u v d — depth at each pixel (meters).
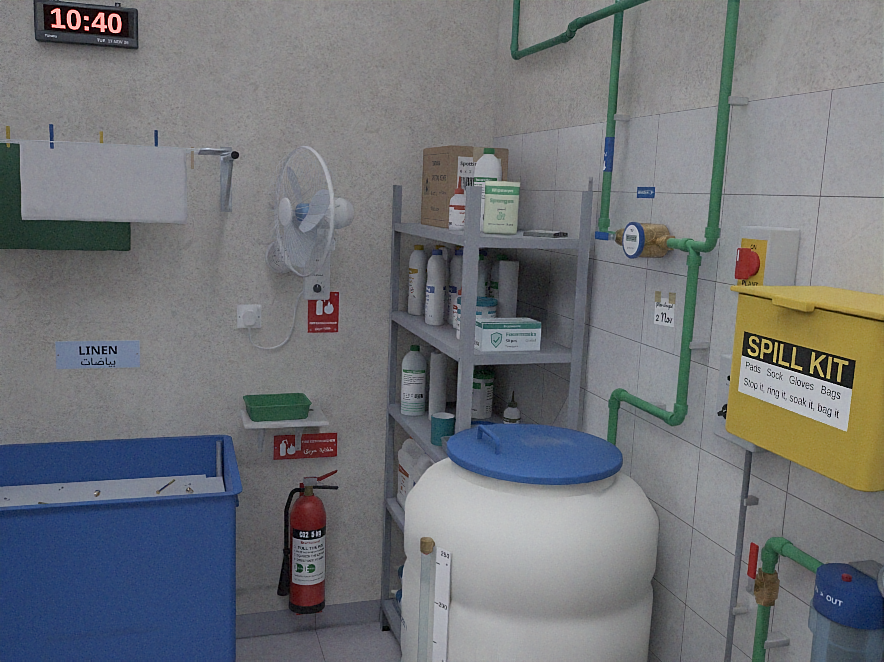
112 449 2.986
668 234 2.056
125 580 2.487
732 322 1.862
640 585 1.871
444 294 2.896
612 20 2.361
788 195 1.687
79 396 2.974
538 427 2.179
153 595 2.519
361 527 3.376
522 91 2.982
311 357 3.198
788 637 1.700
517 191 2.511
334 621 3.410
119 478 3.010
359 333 3.239
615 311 2.362
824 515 1.601
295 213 2.807
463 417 2.417
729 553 1.881
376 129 3.126
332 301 3.182
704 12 1.949
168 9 2.849
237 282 3.070
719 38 1.896
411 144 3.175
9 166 2.700
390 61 3.100
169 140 2.920
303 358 3.190
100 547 2.449
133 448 3.007
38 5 2.702
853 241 1.525
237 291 3.075
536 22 2.860
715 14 1.909
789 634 1.697
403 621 2.026
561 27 2.674
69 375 2.952
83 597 2.459
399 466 3.250
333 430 3.273
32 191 2.515
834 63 1.565
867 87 1.490
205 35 2.898
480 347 2.452
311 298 3.131
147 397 3.043
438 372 3.015
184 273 3.009
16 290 2.856
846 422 1.257
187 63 2.895
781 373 1.392
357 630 3.393
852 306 1.259
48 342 2.914
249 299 3.093
